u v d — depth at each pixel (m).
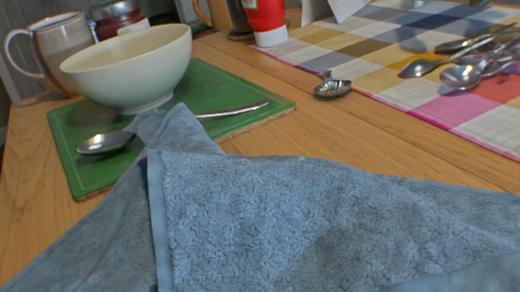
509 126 0.362
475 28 0.572
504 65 0.439
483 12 0.619
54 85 0.695
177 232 0.280
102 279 0.301
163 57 0.518
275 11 0.667
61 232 0.380
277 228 0.276
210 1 1.136
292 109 0.480
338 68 0.557
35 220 0.407
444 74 0.438
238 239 0.277
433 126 0.392
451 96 0.429
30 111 0.704
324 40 0.667
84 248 0.344
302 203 0.284
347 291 0.240
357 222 0.267
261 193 0.282
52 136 0.584
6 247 0.379
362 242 0.255
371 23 0.688
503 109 0.387
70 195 0.433
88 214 0.386
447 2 0.697
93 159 0.476
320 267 0.259
